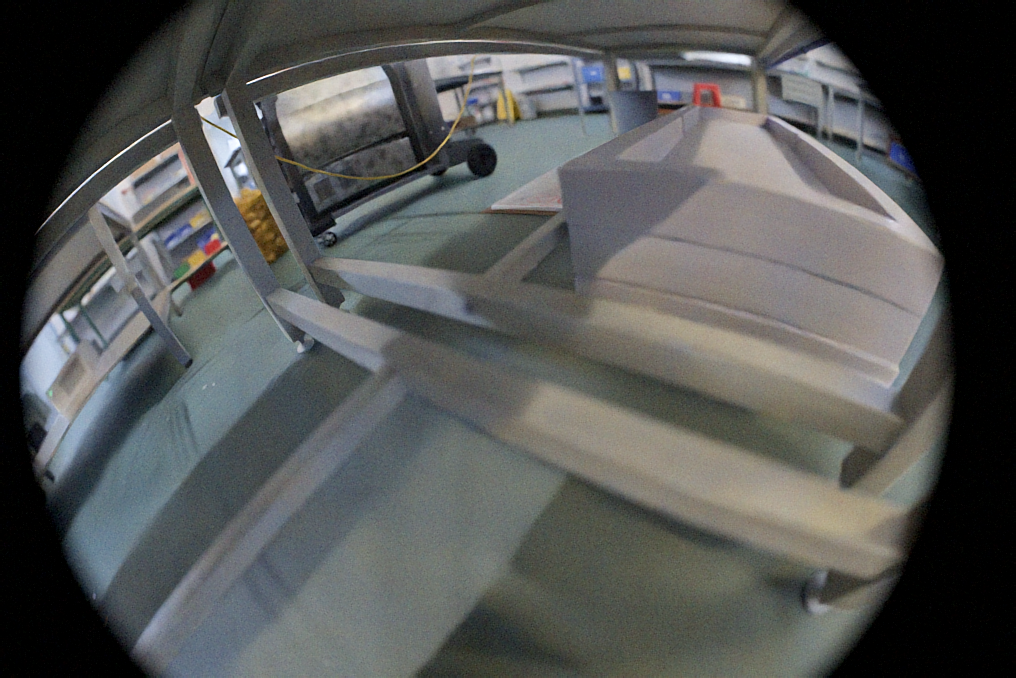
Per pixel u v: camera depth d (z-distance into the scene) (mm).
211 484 485
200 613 172
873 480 153
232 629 268
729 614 201
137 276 2751
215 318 1226
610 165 367
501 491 382
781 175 475
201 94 334
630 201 374
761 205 264
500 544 333
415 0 434
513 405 252
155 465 568
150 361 1227
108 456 680
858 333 245
